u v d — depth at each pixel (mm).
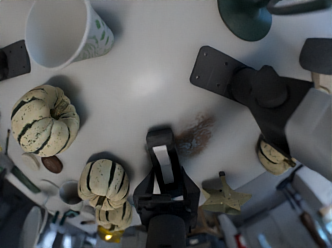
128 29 159
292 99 82
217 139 270
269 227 2363
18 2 92
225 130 260
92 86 199
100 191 204
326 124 51
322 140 51
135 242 1884
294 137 74
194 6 144
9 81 163
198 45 177
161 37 169
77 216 461
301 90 76
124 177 255
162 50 180
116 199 224
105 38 125
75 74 185
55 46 105
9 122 211
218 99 225
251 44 173
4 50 122
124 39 167
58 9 76
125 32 161
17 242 1794
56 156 272
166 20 156
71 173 304
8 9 91
